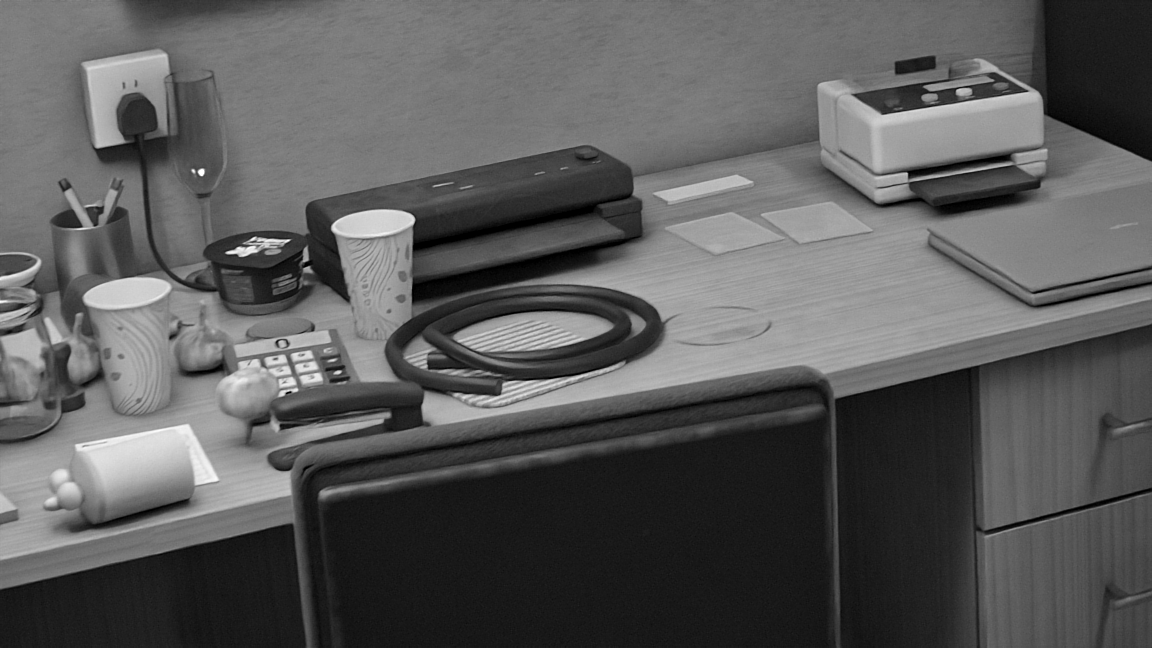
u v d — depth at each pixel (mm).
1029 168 3209
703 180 3321
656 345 2836
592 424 2293
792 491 2326
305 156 3201
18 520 2550
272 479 2594
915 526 3013
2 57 3044
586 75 3302
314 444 2642
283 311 3012
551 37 3274
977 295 2898
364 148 3224
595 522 2291
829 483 2336
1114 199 3072
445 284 3053
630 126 3340
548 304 2945
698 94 3362
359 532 2242
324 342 2837
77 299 2925
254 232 3066
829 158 3291
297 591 3299
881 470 3064
